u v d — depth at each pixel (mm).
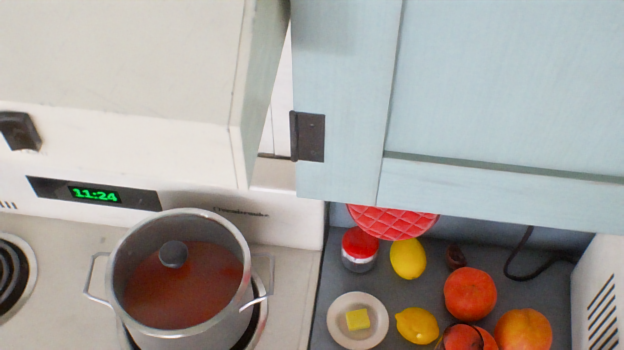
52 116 352
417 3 420
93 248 1175
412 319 1045
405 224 971
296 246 1173
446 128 509
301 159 550
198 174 376
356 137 520
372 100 484
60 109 346
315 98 491
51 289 1129
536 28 423
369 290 1128
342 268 1151
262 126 404
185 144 355
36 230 1195
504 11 416
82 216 1191
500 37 433
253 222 1128
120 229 1197
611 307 909
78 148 372
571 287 1109
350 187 574
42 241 1182
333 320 1084
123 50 346
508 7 413
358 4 417
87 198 1136
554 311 1108
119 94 343
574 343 1045
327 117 505
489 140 513
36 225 1201
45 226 1200
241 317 1018
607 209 550
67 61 347
